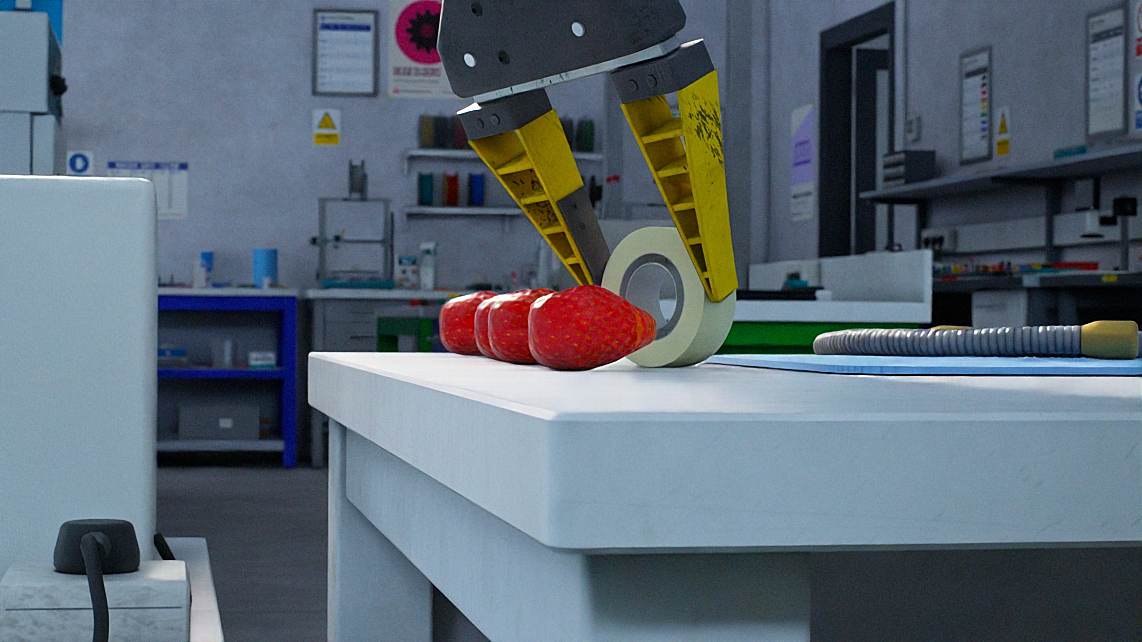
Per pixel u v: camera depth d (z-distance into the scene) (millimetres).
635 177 12017
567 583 470
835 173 11119
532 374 738
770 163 12124
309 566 6706
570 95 11951
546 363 792
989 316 6928
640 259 869
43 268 1121
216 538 7526
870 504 445
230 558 6906
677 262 852
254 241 11637
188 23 11575
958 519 448
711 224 828
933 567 1182
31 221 1119
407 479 825
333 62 11710
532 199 881
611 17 795
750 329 4518
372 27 11748
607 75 7623
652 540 437
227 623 5437
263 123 11647
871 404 493
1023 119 8541
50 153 4344
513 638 573
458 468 569
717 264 835
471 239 11851
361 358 1005
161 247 11548
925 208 9575
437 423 613
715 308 847
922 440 447
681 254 850
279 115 11662
